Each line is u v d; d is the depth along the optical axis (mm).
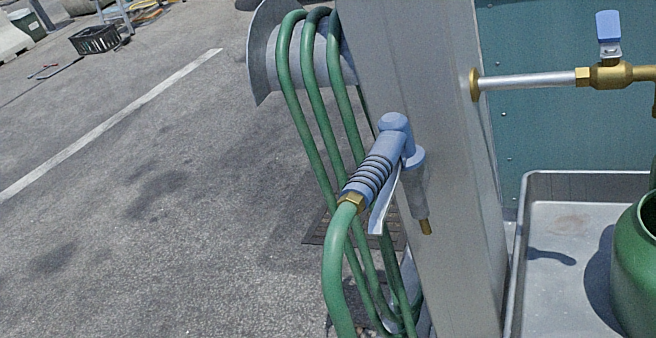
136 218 2307
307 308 1591
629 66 598
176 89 3587
